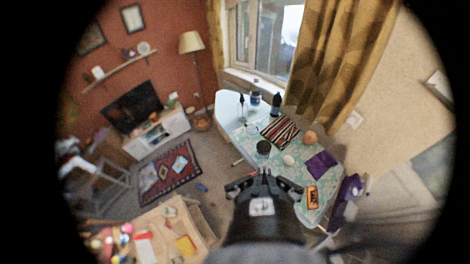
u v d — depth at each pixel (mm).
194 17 688
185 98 1536
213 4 521
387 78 165
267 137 489
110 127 592
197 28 843
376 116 277
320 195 319
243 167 1295
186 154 1339
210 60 1377
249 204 80
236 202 107
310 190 315
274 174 383
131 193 735
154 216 441
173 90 1279
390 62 124
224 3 574
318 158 428
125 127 774
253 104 578
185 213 538
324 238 315
